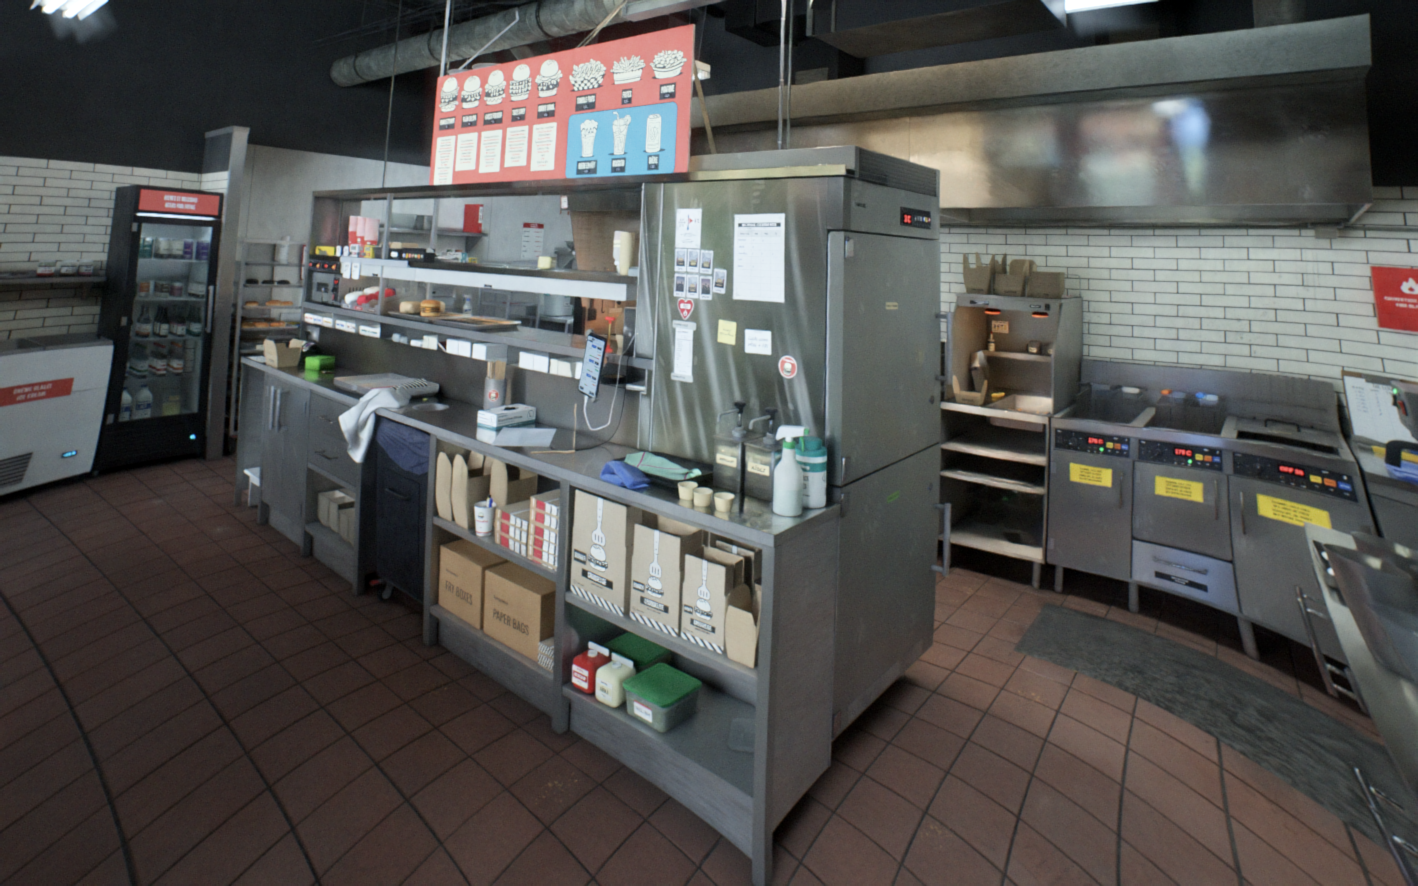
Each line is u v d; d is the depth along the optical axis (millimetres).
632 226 6405
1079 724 2606
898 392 2657
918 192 2913
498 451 2770
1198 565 3263
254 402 4466
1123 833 2239
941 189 3983
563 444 2852
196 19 5847
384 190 4247
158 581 3397
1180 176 3282
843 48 3408
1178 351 4096
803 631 2108
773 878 1942
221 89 6001
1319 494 3064
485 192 3891
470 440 2884
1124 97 3426
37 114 5049
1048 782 2336
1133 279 4292
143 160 5514
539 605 2608
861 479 2413
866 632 2411
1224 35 3005
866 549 2424
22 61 5016
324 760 2299
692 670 2549
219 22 5992
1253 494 3171
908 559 2677
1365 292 3618
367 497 3412
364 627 3047
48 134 5083
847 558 2323
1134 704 2760
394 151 7208
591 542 2452
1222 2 4138
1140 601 3560
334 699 2558
